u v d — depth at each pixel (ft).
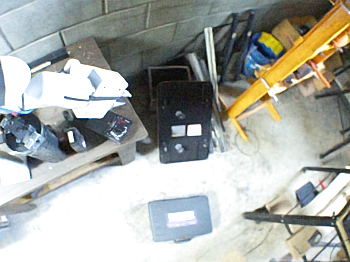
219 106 5.956
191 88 4.610
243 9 4.203
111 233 4.605
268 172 5.688
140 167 5.149
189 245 4.826
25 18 1.978
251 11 4.264
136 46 3.855
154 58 4.624
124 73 4.587
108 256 4.433
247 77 6.419
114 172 5.009
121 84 1.596
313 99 6.749
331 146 6.372
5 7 1.668
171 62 5.204
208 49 4.649
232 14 4.240
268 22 5.380
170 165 5.287
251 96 4.671
